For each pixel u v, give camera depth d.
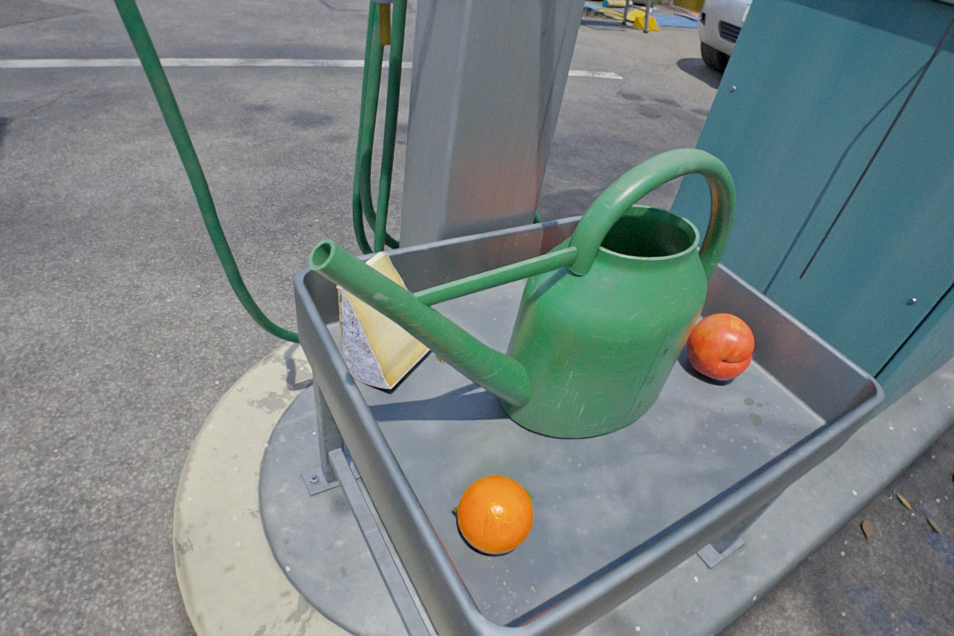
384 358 0.569
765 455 0.598
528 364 0.529
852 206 0.753
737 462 0.585
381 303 0.366
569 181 2.171
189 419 1.038
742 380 0.694
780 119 0.814
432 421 0.569
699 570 0.794
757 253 0.907
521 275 0.445
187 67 2.613
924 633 0.904
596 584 0.366
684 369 0.694
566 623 0.360
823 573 0.977
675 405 0.640
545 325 0.494
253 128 2.135
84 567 0.791
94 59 2.546
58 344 1.125
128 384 1.076
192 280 1.360
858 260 0.763
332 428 0.734
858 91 0.708
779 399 0.676
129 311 1.238
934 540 1.067
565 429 0.563
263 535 0.739
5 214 1.456
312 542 0.743
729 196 0.538
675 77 4.001
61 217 1.485
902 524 1.090
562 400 0.535
